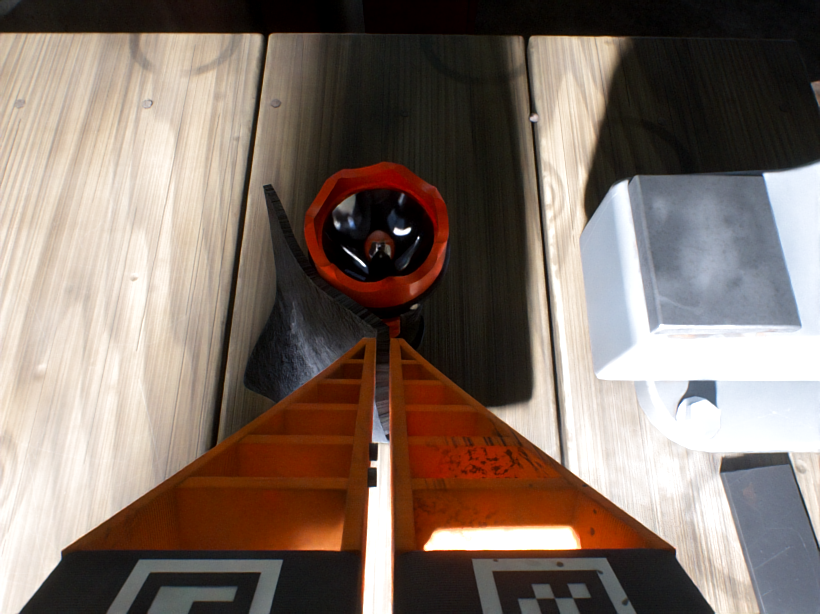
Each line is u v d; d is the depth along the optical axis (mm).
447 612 61
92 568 65
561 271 348
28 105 390
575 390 321
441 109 393
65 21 535
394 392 123
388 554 290
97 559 67
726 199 256
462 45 414
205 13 901
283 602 62
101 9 597
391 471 101
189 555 68
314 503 85
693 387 300
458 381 323
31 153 376
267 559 68
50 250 350
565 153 380
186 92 396
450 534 88
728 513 298
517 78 403
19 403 315
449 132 386
